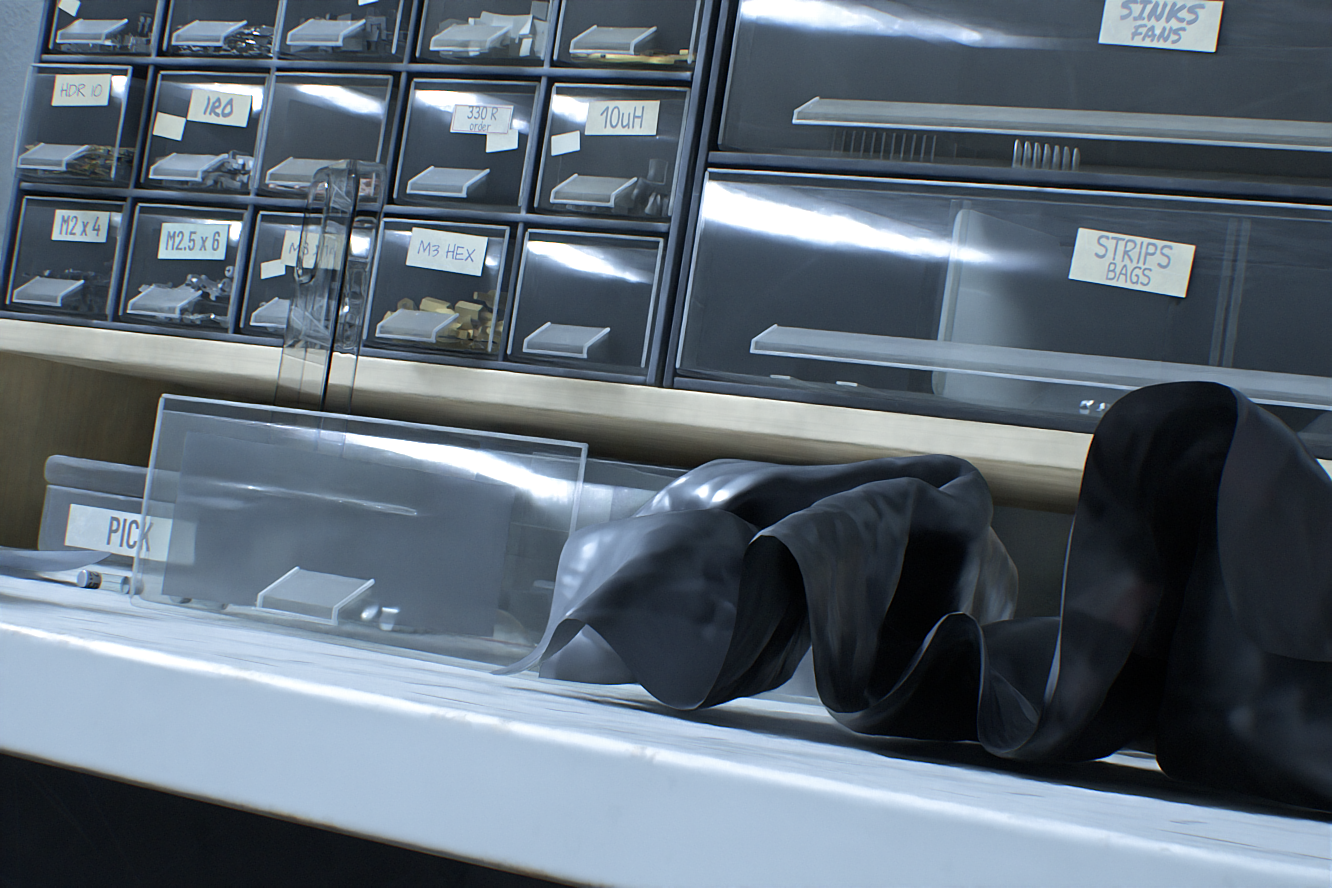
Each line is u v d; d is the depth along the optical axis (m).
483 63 1.274
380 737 0.602
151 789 0.689
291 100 1.317
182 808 0.683
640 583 0.715
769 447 1.219
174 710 0.635
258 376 1.288
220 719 0.627
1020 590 1.437
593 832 0.571
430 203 1.283
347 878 0.653
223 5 1.377
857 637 0.705
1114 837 0.511
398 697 0.606
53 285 1.390
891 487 0.727
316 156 1.330
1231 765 0.672
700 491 0.751
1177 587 0.696
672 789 0.562
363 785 0.604
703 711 0.765
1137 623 0.664
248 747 0.622
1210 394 0.665
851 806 0.540
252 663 0.654
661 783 0.563
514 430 1.422
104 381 1.446
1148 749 0.812
